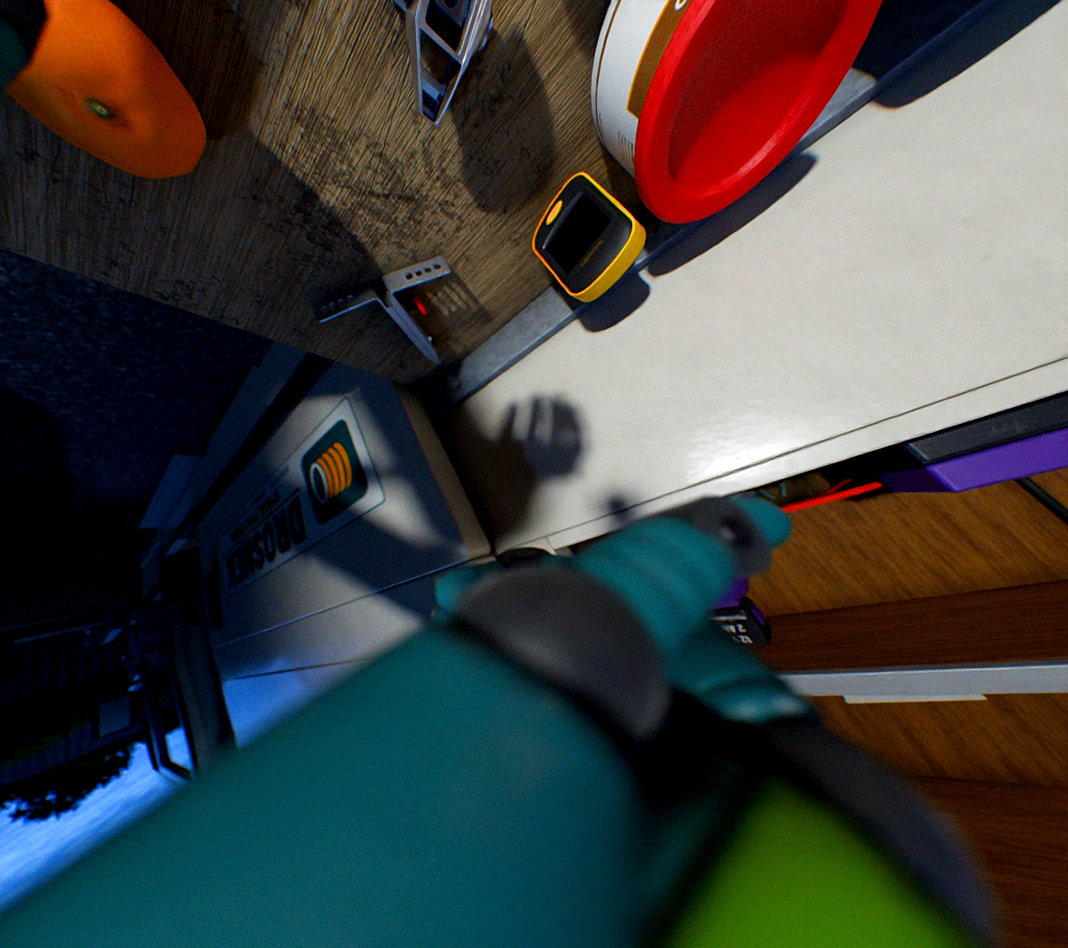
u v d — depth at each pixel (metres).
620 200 0.238
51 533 1.738
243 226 0.185
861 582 0.446
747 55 0.135
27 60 0.050
